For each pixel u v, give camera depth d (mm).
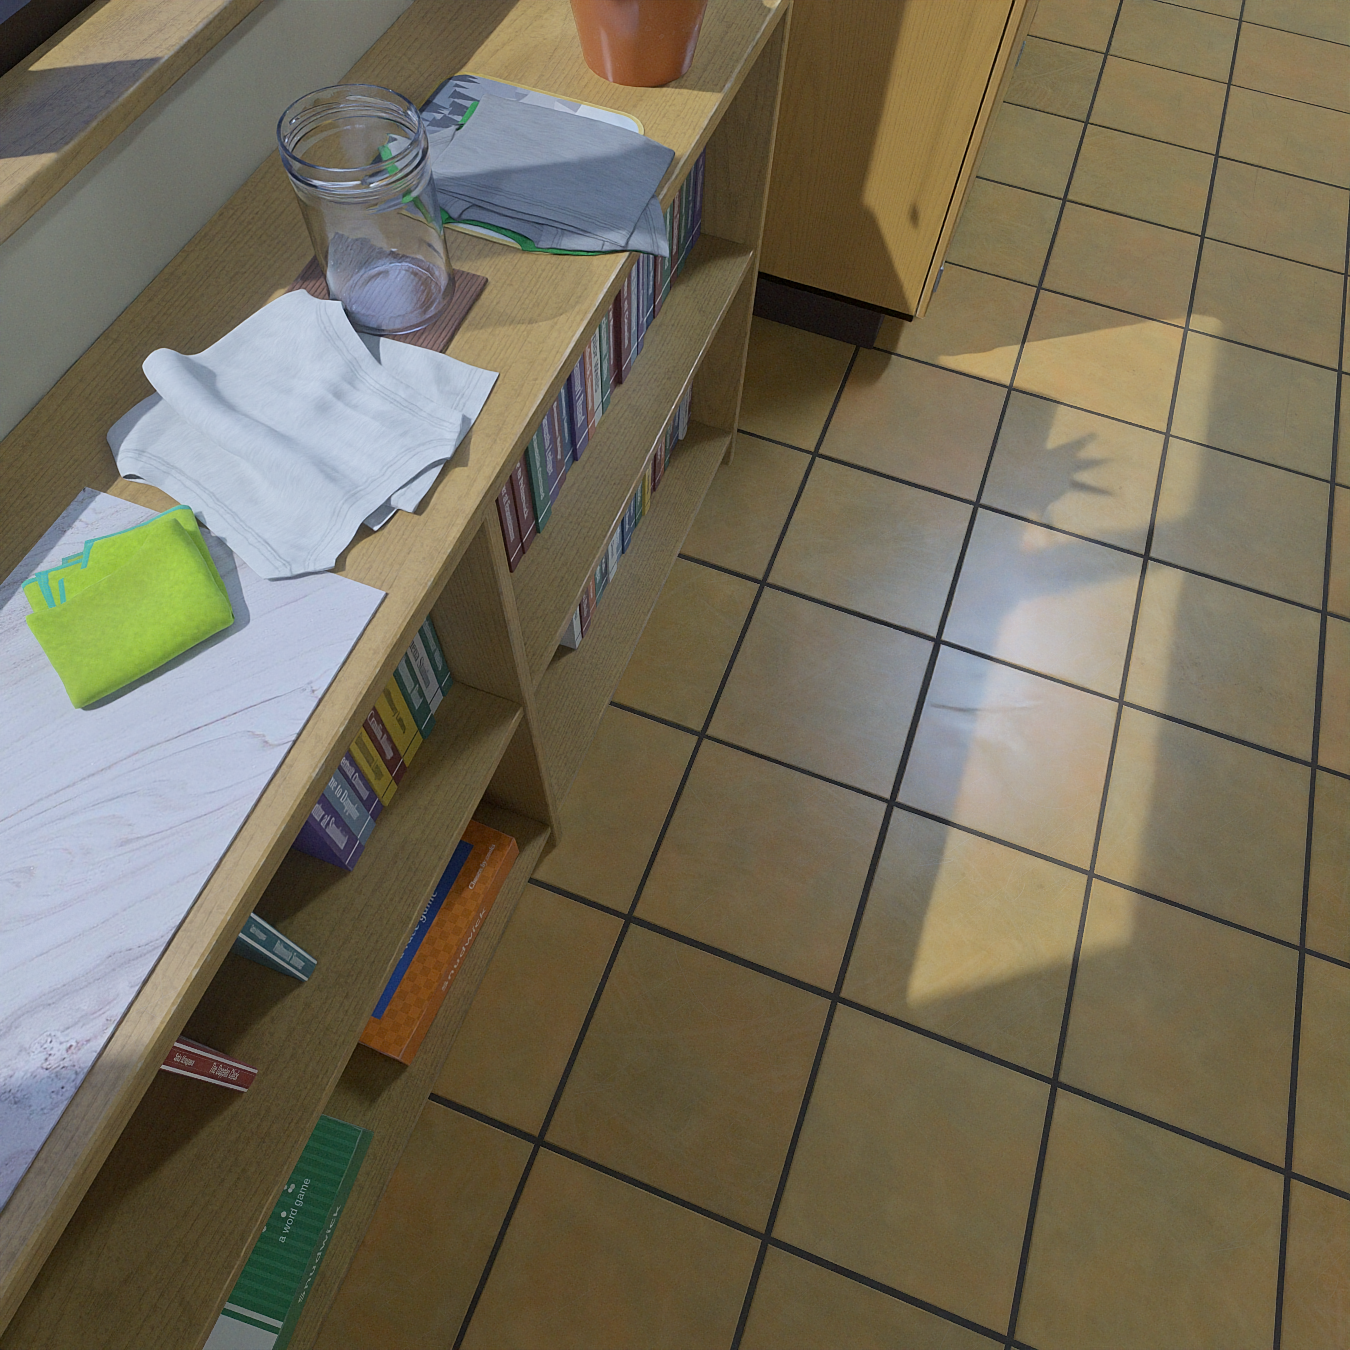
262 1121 840
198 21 739
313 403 716
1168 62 2486
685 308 1328
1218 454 1869
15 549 666
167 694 617
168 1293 779
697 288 1348
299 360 739
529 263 820
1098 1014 1369
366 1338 1158
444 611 916
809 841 1471
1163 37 2539
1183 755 1564
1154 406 1921
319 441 705
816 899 1430
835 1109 1297
